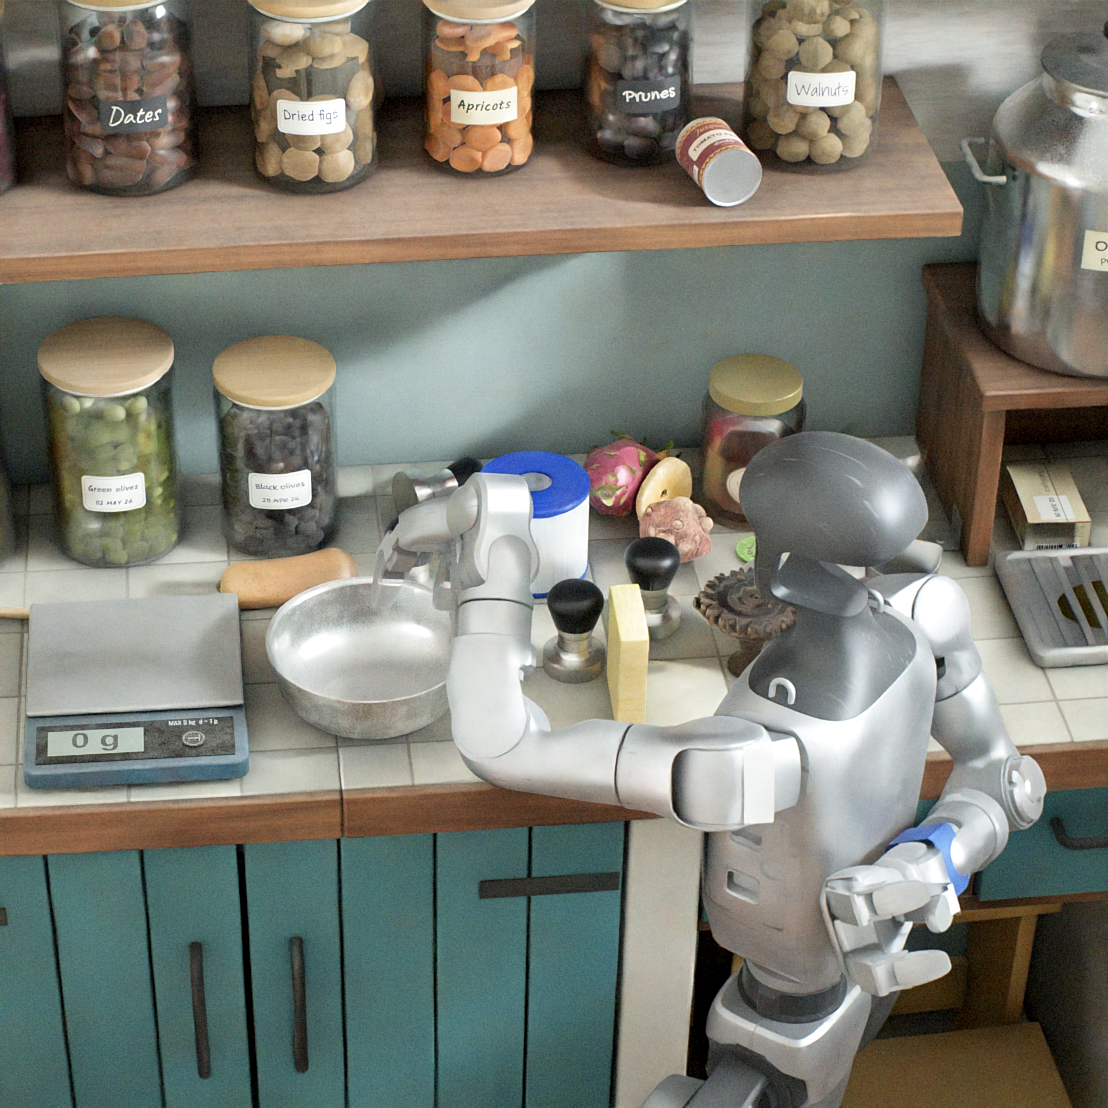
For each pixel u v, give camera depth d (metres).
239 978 2.711
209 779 2.542
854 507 2.134
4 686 2.679
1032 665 2.652
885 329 2.914
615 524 2.868
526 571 2.310
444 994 2.736
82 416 2.796
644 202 2.546
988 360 2.697
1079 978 3.201
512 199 2.557
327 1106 2.814
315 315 2.872
